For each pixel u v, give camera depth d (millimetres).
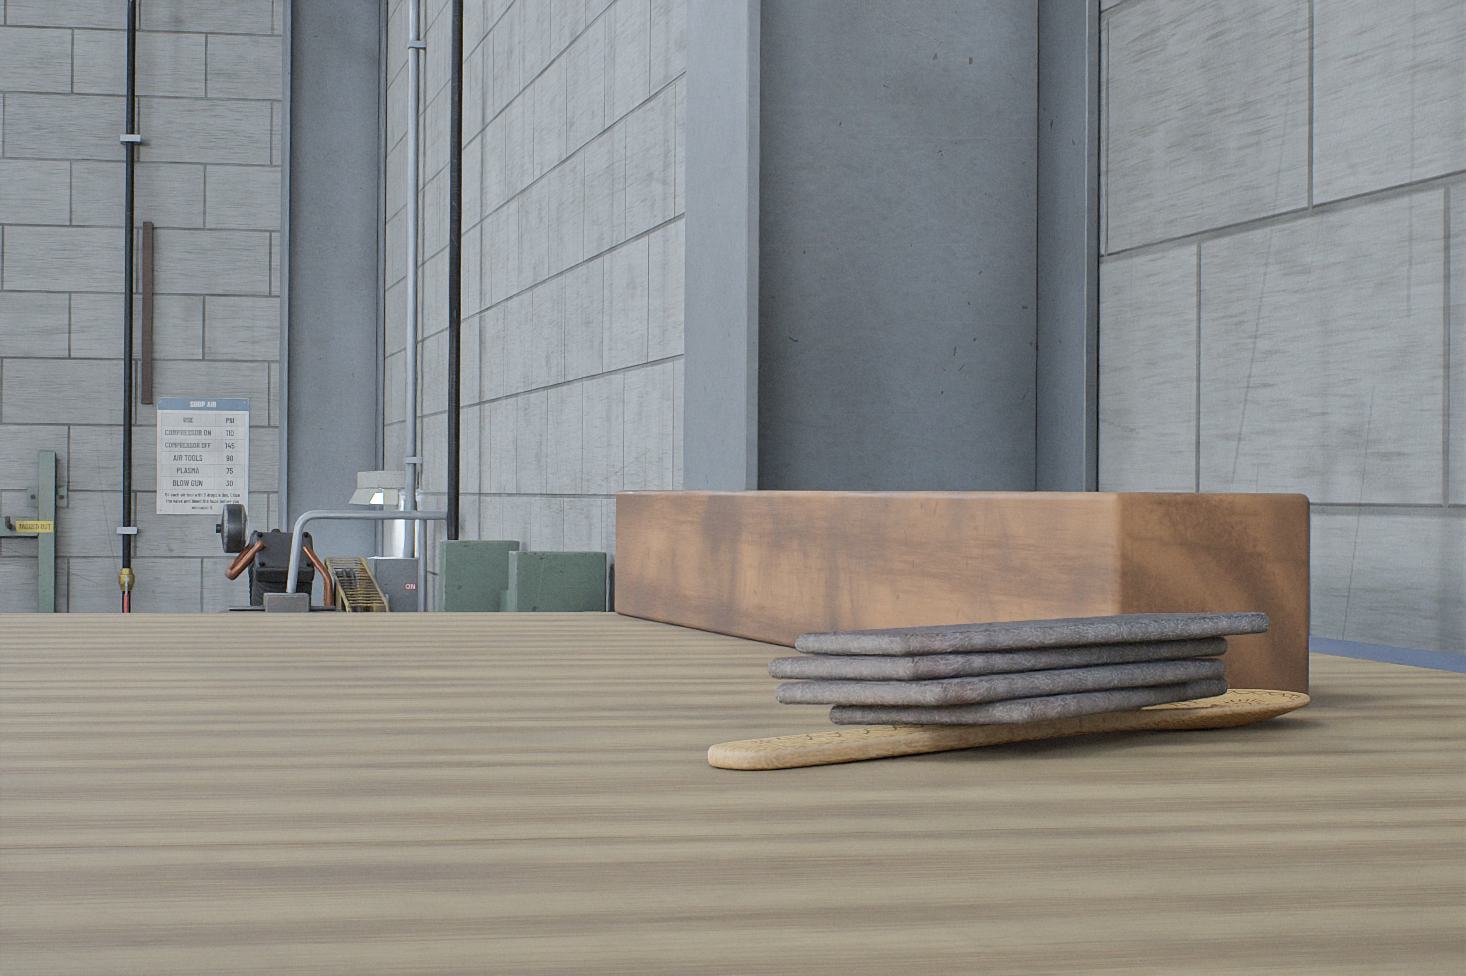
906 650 934
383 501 7491
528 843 698
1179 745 984
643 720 1077
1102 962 525
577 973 510
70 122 8596
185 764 891
